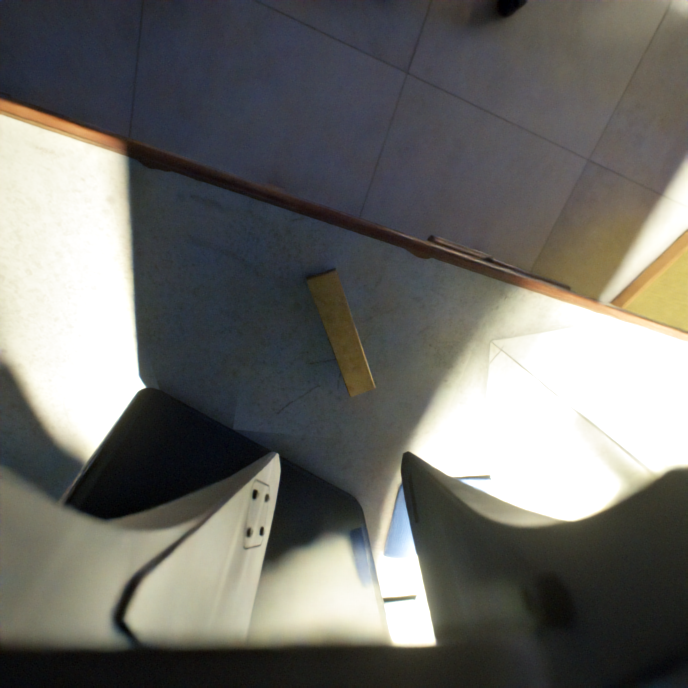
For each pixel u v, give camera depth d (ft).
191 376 0.695
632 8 3.044
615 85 3.272
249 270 0.629
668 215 3.891
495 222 3.629
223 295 0.640
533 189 3.550
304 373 0.730
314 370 0.730
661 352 0.854
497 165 3.403
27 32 2.540
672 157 3.632
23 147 0.510
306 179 3.201
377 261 0.657
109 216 0.562
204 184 0.564
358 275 0.663
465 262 0.686
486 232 3.657
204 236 0.595
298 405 0.759
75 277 0.591
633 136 3.486
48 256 0.572
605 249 3.944
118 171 0.539
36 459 0.717
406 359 0.753
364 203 3.364
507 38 2.995
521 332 0.769
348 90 2.975
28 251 0.565
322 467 0.840
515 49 3.036
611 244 3.930
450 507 0.272
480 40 2.972
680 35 3.185
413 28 2.870
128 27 2.610
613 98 3.315
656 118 3.449
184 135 2.929
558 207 3.665
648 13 3.077
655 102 3.387
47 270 0.580
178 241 0.592
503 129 3.281
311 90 2.936
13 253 0.563
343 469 0.852
